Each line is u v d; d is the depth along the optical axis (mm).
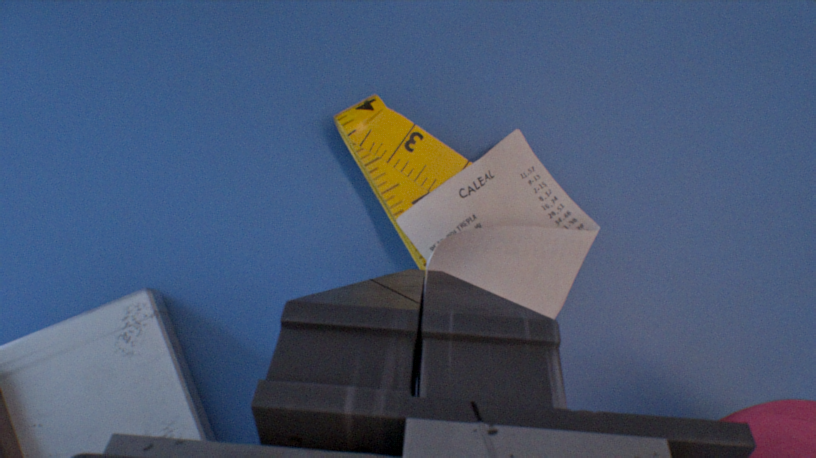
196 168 248
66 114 249
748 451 94
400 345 109
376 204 250
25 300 237
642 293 250
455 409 96
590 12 268
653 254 253
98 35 254
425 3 264
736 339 249
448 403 97
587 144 258
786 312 252
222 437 233
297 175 250
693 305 251
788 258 256
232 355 238
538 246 220
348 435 99
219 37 257
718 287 252
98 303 238
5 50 251
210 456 94
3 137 246
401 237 247
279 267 244
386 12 263
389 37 261
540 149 257
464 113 258
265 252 245
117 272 240
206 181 248
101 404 220
